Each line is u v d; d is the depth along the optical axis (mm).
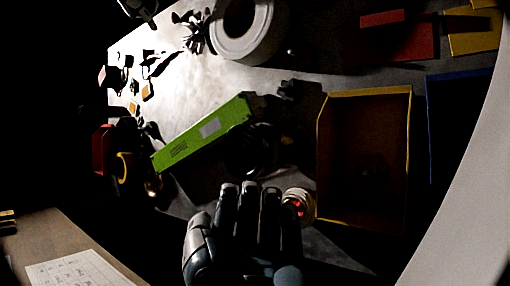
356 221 305
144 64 730
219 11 457
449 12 278
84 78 3495
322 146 329
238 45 431
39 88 6378
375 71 343
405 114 318
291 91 414
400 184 325
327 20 383
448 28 280
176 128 644
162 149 600
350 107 364
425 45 299
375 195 346
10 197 10936
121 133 762
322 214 334
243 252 183
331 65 383
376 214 329
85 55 3470
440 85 285
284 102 424
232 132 319
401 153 323
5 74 8490
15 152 11261
